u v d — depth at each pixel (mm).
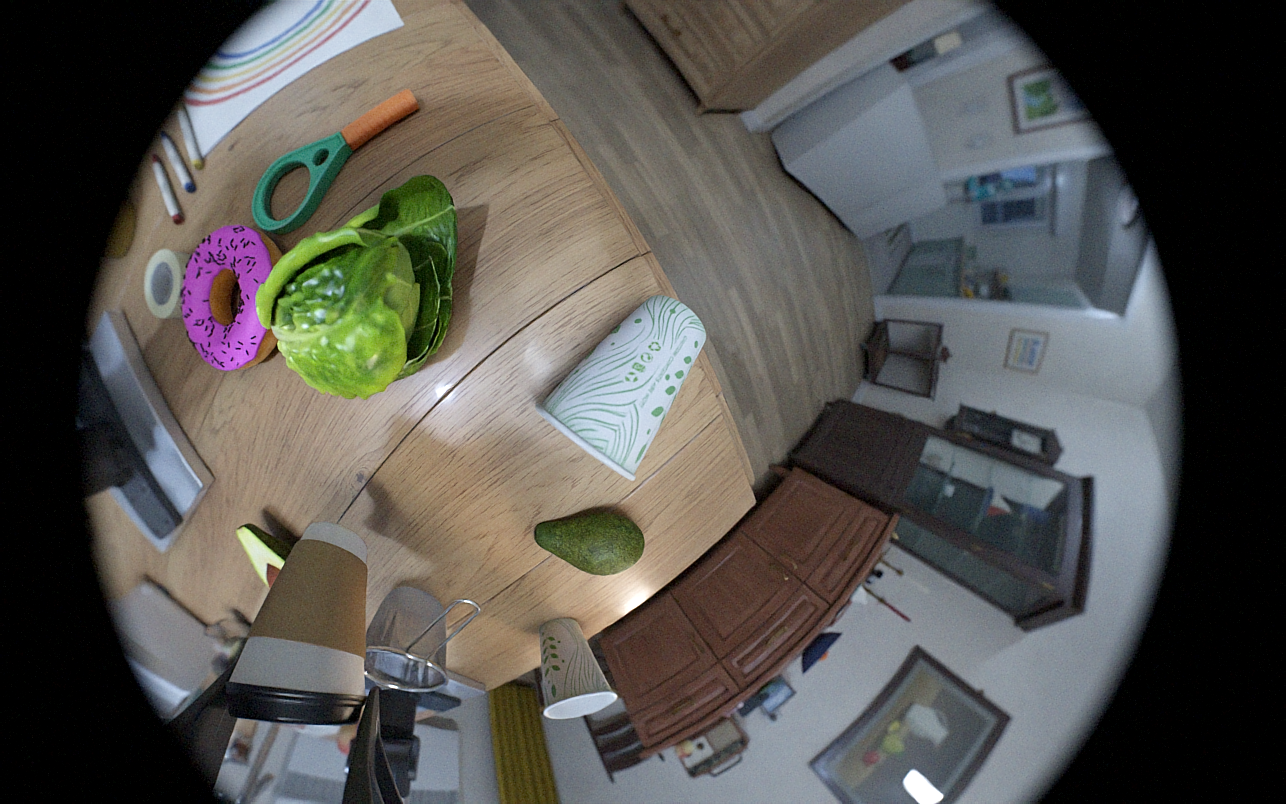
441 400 158
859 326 1712
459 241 129
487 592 213
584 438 133
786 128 771
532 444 195
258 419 82
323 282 55
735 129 807
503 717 890
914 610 658
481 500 189
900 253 1999
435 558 182
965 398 1075
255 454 83
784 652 691
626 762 730
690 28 335
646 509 258
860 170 724
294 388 97
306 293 52
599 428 135
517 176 128
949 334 1210
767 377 1326
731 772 545
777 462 1592
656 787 586
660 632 1044
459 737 667
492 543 202
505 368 171
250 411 76
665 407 160
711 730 637
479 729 799
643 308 162
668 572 306
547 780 654
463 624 127
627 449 144
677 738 577
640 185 782
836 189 930
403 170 90
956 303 1019
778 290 1199
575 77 496
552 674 186
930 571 718
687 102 681
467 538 191
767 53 309
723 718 669
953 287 1177
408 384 143
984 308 813
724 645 848
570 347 186
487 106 93
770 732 638
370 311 70
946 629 481
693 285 1003
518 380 177
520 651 256
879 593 852
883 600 728
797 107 600
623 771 704
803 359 1432
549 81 475
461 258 134
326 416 116
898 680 481
